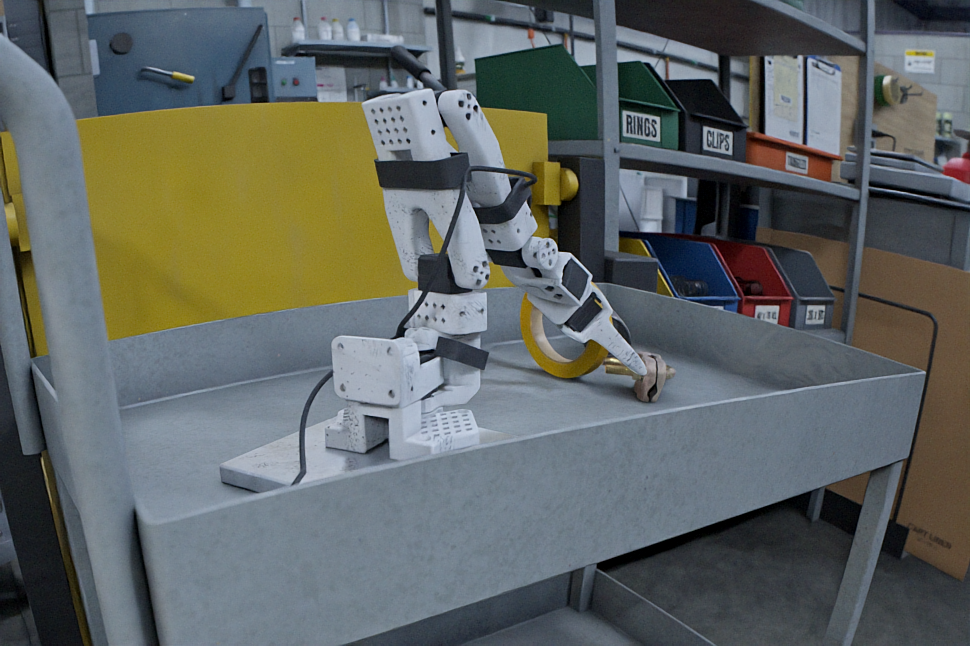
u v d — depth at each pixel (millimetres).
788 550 1602
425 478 353
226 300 811
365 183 798
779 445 462
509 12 3847
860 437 510
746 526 1719
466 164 426
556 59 1011
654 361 626
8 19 1614
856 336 1520
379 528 356
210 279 792
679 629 957
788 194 1580
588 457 389
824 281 1438
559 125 1078
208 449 595
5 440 749
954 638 1238
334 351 477
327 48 3547
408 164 434
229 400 714
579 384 698
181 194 730
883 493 589
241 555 334
